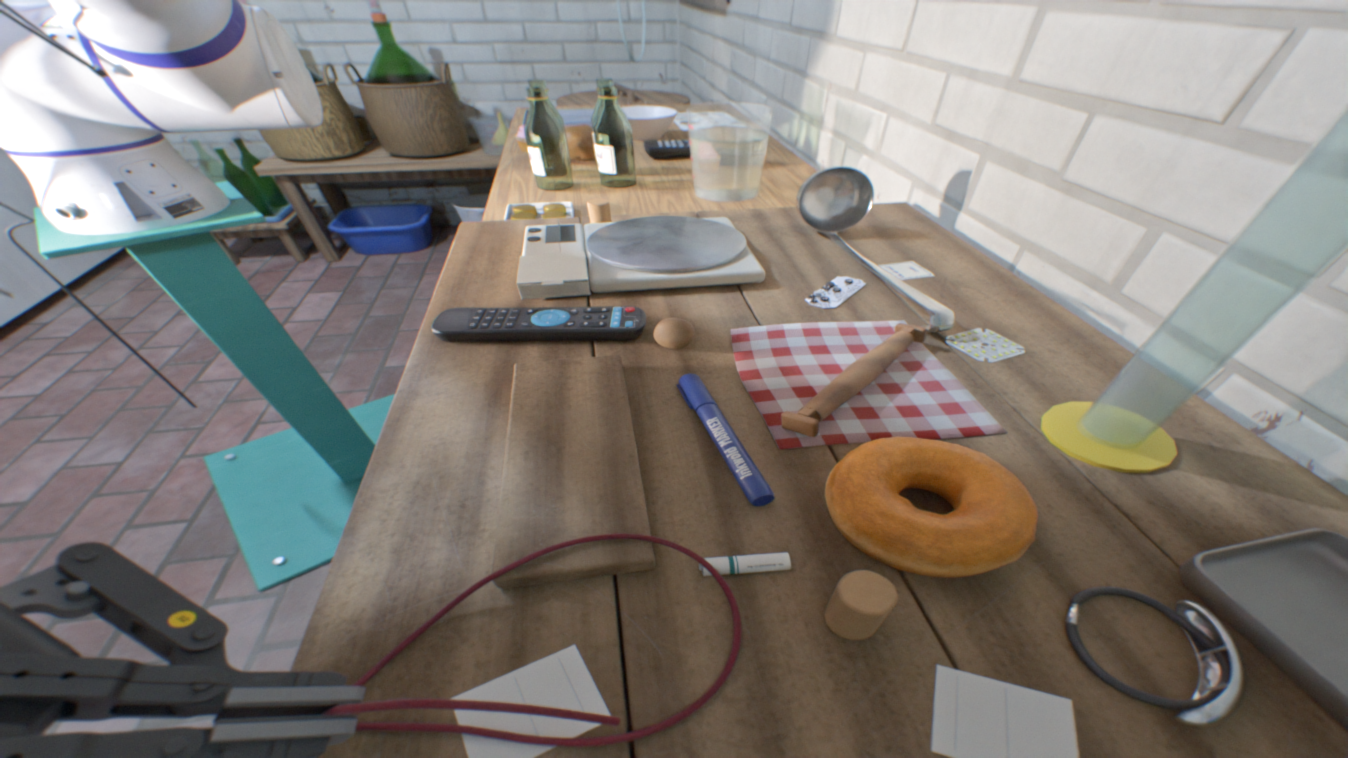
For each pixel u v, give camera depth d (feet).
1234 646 0.777
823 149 3.315
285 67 2.308
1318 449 1.151
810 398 1.299
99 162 2.309
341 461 4.059
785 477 1.101
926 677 0.790
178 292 2.828
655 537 0.921
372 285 6.936
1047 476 1.110
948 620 0.860
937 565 0.855
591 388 1.261
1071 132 1.619
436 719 0.740
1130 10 1.399
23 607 0.557
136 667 0.544
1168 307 1.413
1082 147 1.581
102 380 5.305
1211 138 1.264
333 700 0.614
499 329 1.442
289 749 0.575
